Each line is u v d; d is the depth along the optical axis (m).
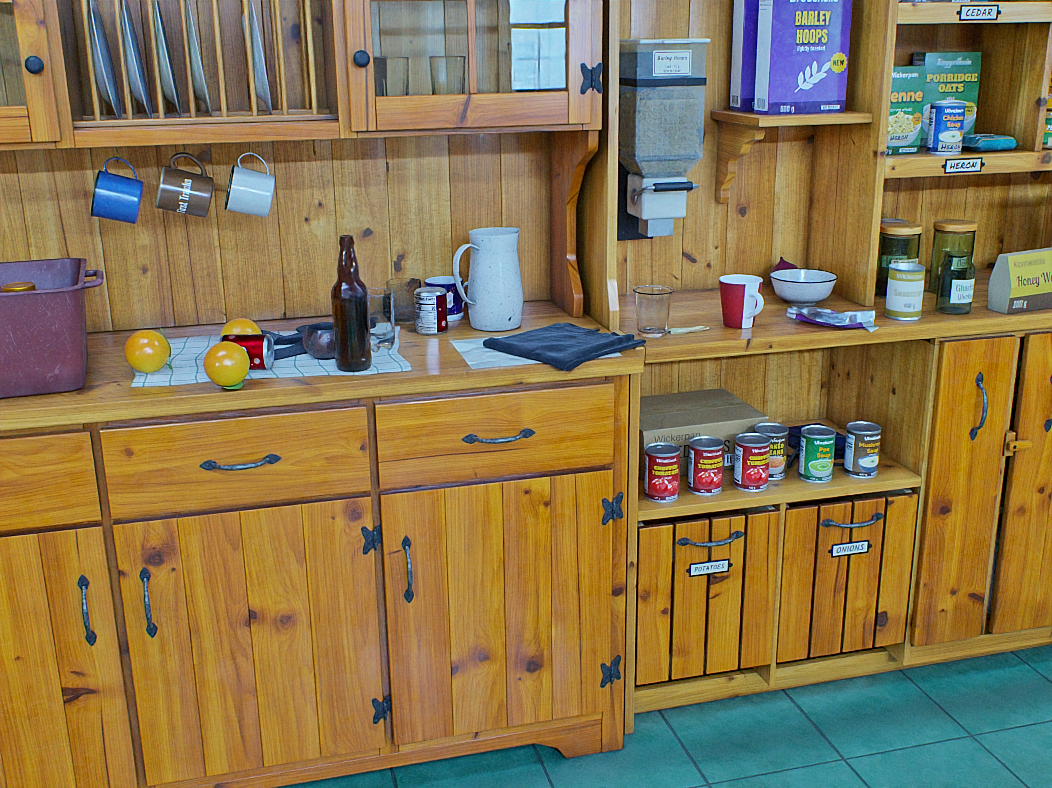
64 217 2.346
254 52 2.135
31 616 2.055
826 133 2.665
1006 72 2.653
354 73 2.101
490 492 2.219
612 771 2.430
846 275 2.635
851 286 2.619
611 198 2.340
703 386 2.842
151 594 2.101
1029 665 2.814
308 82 2.333
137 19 2.274
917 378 2.544
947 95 2.677
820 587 2.577
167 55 2.254
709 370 2.834
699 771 2.429
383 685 2.304
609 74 2.264
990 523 2.623
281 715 2.242
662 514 2.415
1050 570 2.711
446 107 2.162
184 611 2.127
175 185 2.119
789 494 2.483
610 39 2.244
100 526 2.041
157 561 2.086
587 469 2.276
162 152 2.358
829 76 2.471
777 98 2.448
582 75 2.210
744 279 2.432
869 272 2.544
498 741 2.416
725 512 2.735
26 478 1.982
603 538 2.313
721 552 2.481
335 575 2.185
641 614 2.474
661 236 2.697
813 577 2.578
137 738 2.199
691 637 2.526
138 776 2.223
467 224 2.568
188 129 2.074
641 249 2.694
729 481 2.551
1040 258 2.503
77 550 2.042
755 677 2.691
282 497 2.112
